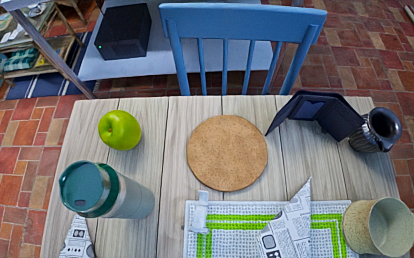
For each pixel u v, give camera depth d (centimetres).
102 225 42.6
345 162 45.6
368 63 150.7
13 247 109.4
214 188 43.6
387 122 40.6
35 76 159.1
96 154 48.8
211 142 47.5
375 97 138.8
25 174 127.3
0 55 156.6
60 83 154.1
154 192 44.9
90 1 195.5
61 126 140.0
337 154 46.4
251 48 50.5
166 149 48.6
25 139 137.5
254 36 47.5
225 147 46.9
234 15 43.4
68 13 190.5
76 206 23.8
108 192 25.4
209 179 44.3
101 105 54.0
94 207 24.0
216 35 48.2
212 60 126.1
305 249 35.1
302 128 49.2
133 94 146.9
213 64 124.9
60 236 41.9
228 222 41.8
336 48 157.0
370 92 140.5
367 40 160.3
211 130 48.6
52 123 141.3
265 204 42.8
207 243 40.4
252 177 44.1
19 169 128.9
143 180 46.0
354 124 40.3
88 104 54.4
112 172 27.4
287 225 37.7
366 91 140.9
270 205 42.7
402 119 131.5
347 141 47.5
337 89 142.1
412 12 168.6
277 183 44.6
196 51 129.5
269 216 41.9
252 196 43.8
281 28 44.9
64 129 138.9
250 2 146.7
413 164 119.2
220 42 131.7
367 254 38.1
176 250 40.4
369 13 174.2
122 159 48.1
